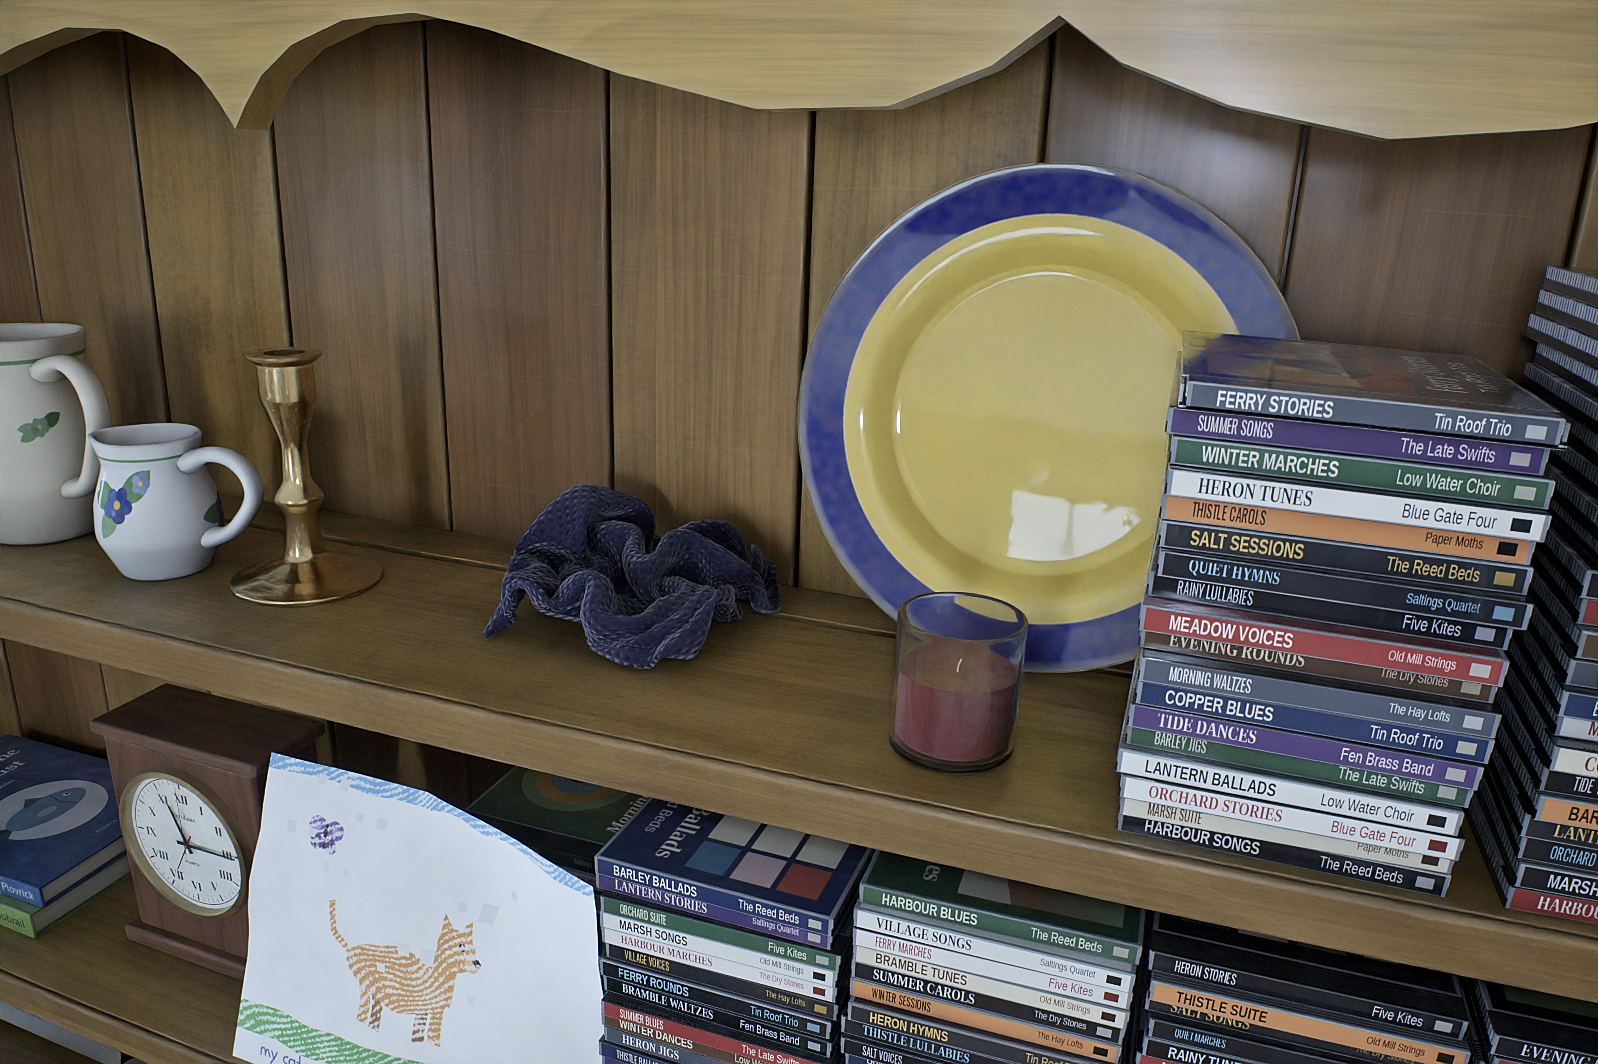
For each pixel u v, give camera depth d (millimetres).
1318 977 454
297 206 749
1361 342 558
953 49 376
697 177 649
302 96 722
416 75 690
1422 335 547
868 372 616
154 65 754
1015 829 458
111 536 654
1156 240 563
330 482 809
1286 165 546
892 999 519
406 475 784
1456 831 401
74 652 626
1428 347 548
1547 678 398
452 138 694
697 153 645
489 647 604
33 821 876
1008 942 487
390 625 626
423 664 581
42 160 813
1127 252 569
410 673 570
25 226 840
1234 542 404
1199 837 445
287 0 455
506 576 618
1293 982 451
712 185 647
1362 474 383
